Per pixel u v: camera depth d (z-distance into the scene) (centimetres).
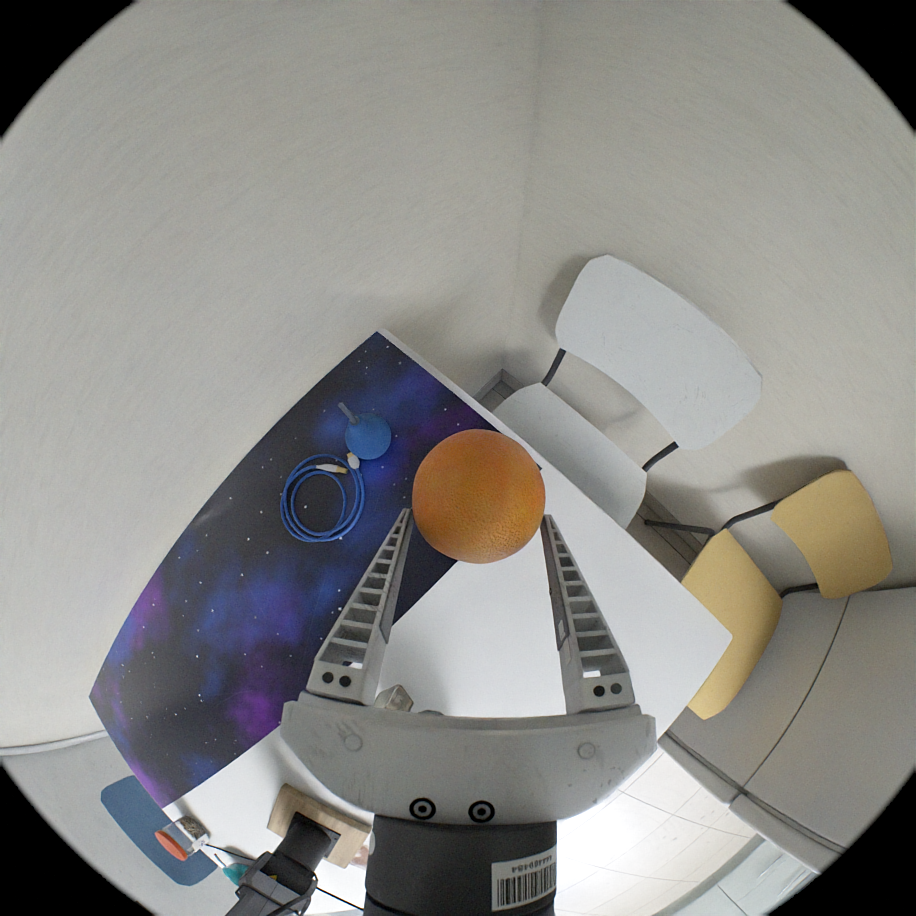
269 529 38.9
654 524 98.3
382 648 11.5
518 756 6.7
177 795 20.9
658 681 30.6
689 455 73.3
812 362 30.5
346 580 36.7
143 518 33.5
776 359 36.7
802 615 49.9
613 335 53.3
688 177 27.7
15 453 10.9
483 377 111.3
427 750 6.9
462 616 35.2
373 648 10.3
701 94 15.2
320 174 24.7
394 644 34.3
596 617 11.4
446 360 81.2
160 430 29.8
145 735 25.5
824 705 23.5
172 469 34.7
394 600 13.5
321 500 40.0
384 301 48.9
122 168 8.7
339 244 34.3
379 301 48.0
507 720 8.4
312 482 40.8
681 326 43.1
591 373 83.1
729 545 60.5
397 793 5.6
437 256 49.8
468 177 39.5
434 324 65.2
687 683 29.9
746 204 24.0
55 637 19.0
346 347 49.9
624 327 50.8
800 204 16.9
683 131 22.1
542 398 74.1
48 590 17.9
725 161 21.4
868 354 19.7
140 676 30.2
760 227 24.8
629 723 7.2
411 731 7.4
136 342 21.0
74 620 23.8
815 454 38.4
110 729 23.6
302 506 39.8
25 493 13.1
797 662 40.9
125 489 28.4
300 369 45.0
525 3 12.9
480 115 30.1
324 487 40.5
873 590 30.2
